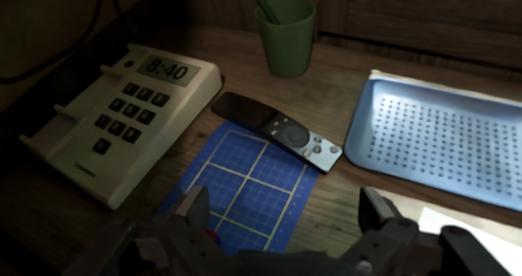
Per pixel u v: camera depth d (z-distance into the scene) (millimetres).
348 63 431
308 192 310
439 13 366
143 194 338
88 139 364
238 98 389
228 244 287
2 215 345
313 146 329
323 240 279
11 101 379
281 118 352
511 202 267
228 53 483
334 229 284
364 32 421
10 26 354
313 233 285
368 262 89
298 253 108
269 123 349
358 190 306
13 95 380
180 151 370
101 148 347
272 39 378
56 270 293
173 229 123
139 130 350
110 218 324
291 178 323
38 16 380
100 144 351
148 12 548
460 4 347
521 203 266
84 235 315
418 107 357
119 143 350
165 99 368
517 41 335
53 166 355
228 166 343
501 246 249
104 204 324
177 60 409
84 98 414
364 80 405
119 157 339
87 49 460
